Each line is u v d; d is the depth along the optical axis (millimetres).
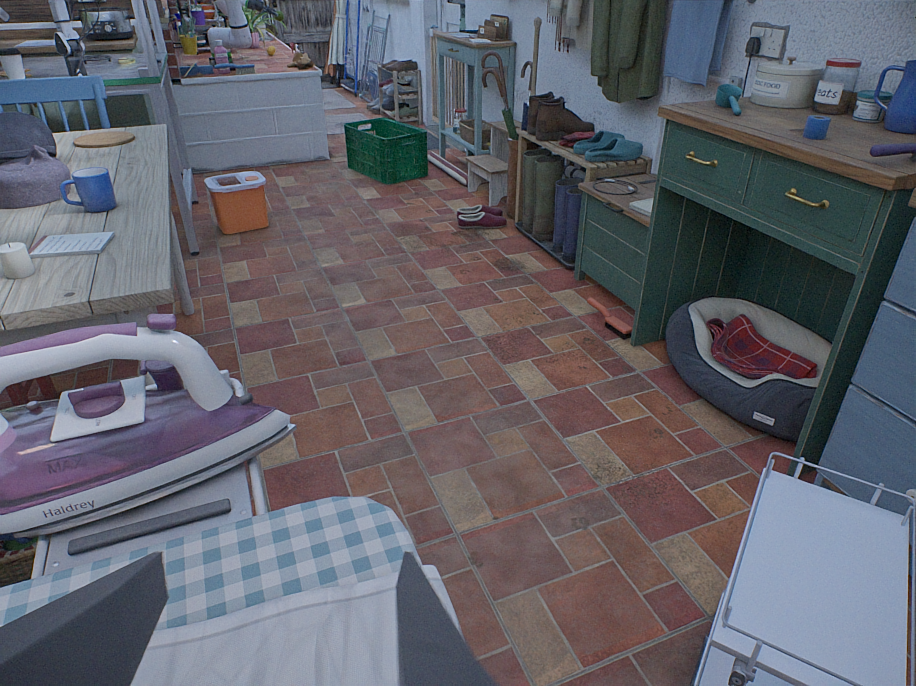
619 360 2374
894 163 1440
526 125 3501
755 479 1834
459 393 2197
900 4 1766
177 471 545
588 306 2740
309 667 404
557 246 3200
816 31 2014
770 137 1647
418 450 1944
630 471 1865
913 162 1447
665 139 2050
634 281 2547
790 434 1920
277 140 4545
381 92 5916
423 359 2382
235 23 4335
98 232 1460
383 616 430
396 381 2259
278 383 2249
